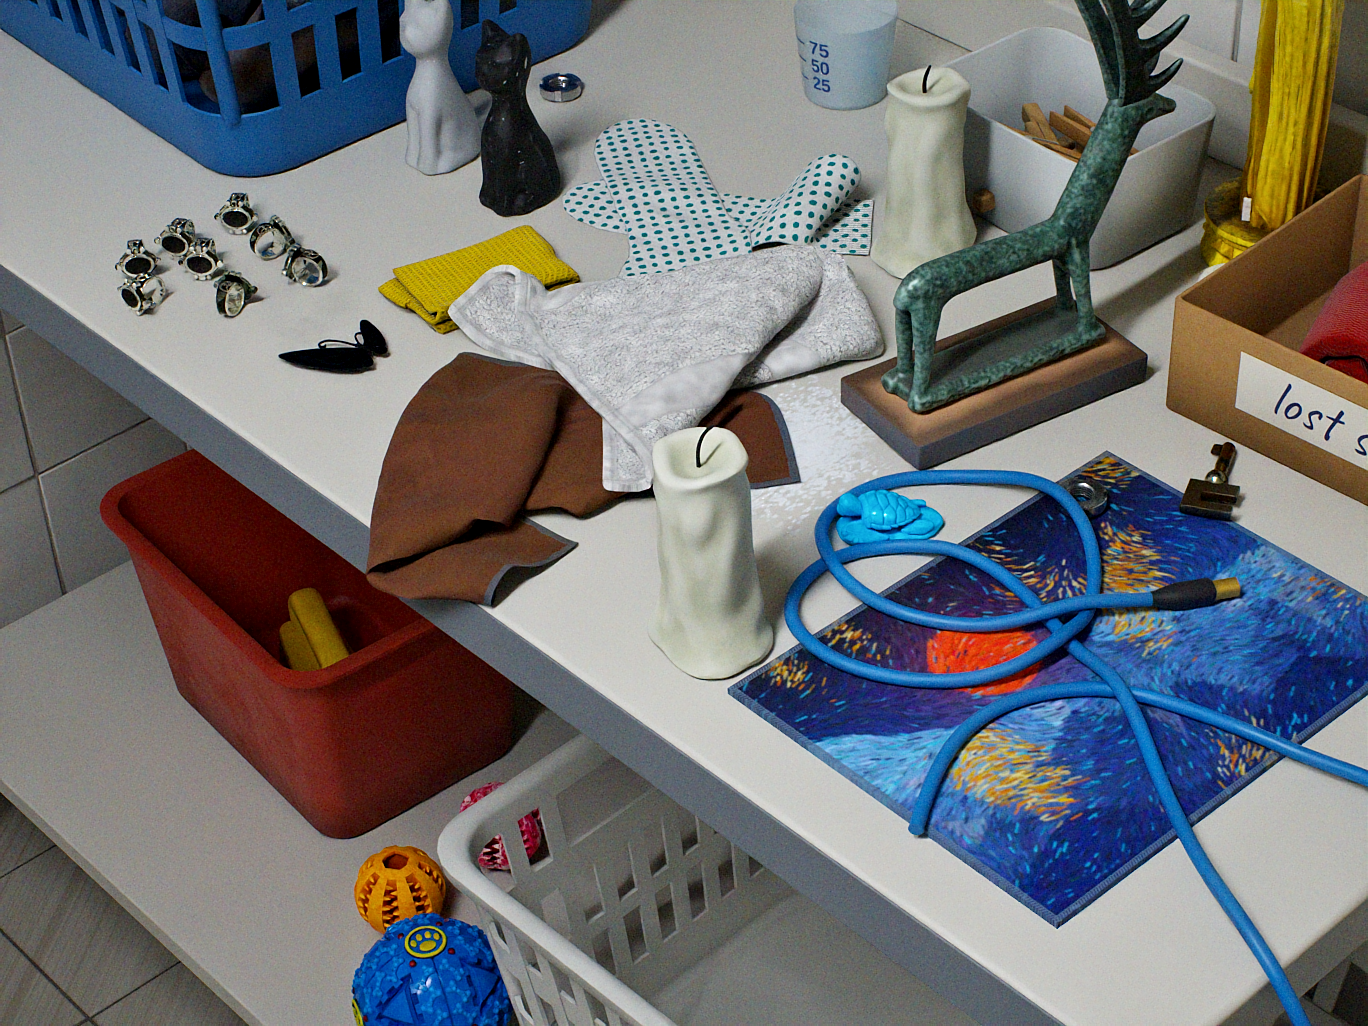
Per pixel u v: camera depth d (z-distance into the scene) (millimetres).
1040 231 1386
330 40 1610
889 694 1244
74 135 1695
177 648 2218
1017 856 1159
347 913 2082
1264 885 1145
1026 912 1137
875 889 1153
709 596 1240
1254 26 1597
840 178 1565
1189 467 1380
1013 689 1244
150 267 1550
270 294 1541
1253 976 1104
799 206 1552
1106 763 1203
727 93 1708
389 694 2071
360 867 2121
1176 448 1393
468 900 2088
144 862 2134
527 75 1559
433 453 1385
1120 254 1526
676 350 1418
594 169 1639
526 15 1712
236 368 1482
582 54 1756
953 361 1414
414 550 1332
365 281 1548
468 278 1525
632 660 1275
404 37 1595
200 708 2252
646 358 1421
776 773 1210
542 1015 1813
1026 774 1199
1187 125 1548
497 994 1909
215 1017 2295
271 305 1531
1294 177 1474
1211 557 1315
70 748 2243
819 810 1191
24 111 1722
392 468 1381
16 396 2352
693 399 1394
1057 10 1663
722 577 1233
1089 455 1391
